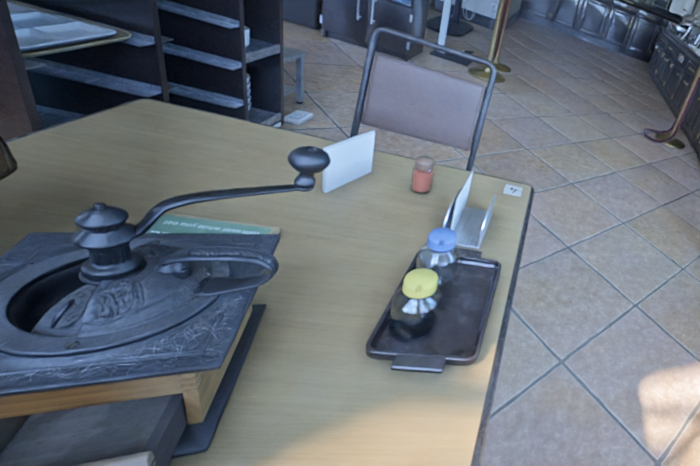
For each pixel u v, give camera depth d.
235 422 0.397
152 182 0.597
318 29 3.133
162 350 0.333
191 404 0.368
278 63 1.708
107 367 0.311
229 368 0.428
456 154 2.291
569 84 4.352
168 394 0.353
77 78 1.137
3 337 0.297
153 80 1.198
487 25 5.200
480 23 5.175
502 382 1.247
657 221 2.472
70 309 0.316
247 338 0.458
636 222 2.370
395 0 3.064
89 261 0.333
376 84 1.146
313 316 0.514
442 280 0.630
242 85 1.534
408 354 0.500
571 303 1.633
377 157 0.849
